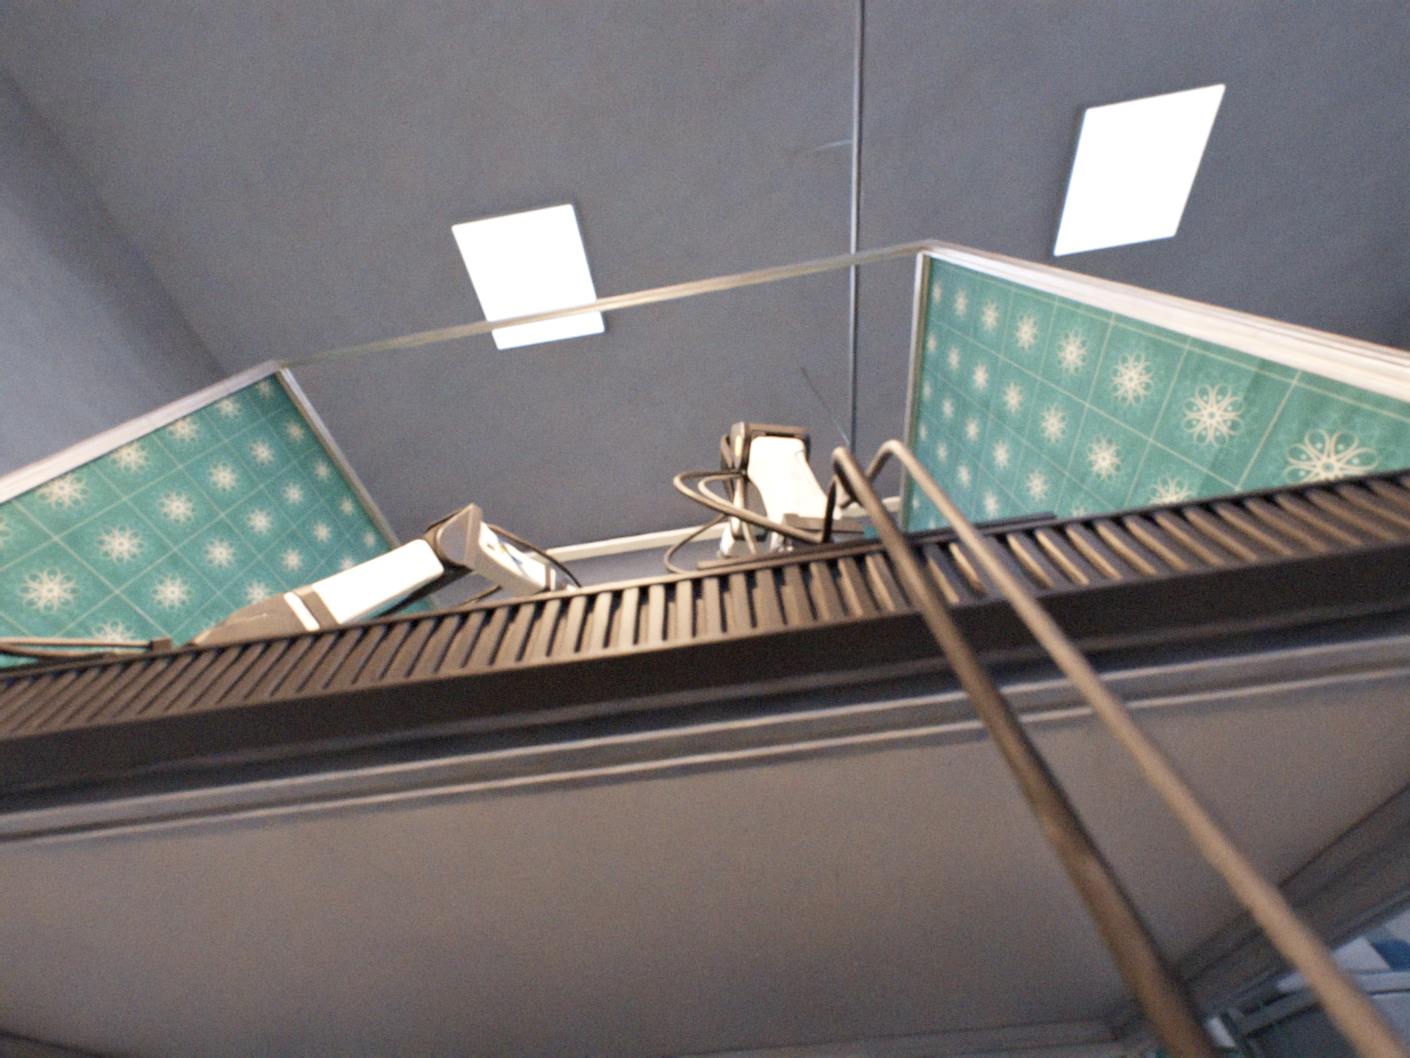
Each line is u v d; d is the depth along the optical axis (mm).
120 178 2124
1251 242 2429
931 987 602
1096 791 333
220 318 2453
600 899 408
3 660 641
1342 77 2082
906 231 2347
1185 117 2108
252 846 333
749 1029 694
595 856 361
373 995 536
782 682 231
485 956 478
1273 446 437
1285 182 2291
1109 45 1997
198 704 214
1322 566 184
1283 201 2334
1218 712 284
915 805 335
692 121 2085
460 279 2394
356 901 392
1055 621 196
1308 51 2030
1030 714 216
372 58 1939
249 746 224
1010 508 867
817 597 211
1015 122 2127
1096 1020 733
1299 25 1984
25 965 445
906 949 514
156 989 498
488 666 204
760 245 2358
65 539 718
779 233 2333
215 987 501
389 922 419
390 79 1976
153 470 842
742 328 2572
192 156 2090
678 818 333
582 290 2406
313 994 526
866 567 221
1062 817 96
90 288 2079
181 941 426
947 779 317
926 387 1134
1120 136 2137
